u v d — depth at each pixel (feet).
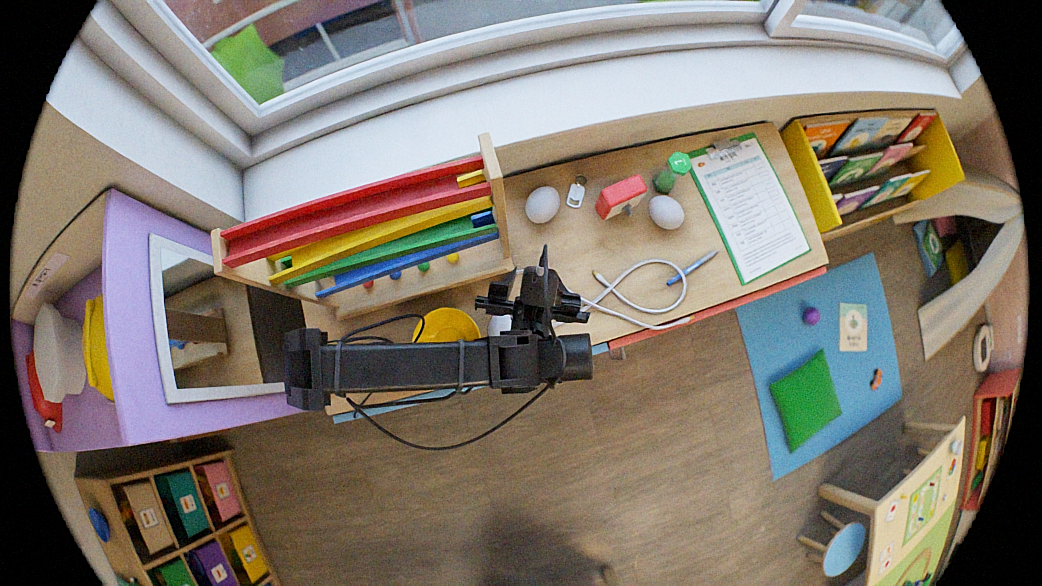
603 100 2.517
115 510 2.402
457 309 2.710
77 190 1.201
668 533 5.077
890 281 5.552
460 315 2.763
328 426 5.311
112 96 1.119
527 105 2.512
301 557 5.009
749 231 2.950
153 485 3.295
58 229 1.300
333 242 1.997
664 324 2.935
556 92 2.525
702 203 2.993
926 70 2.698
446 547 5.075
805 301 5.493
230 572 3.894
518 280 2.918
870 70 2.627
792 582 4.853
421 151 2.472
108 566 2.180
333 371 1.399
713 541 5.038
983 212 3.747
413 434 5.303
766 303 5.490
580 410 5.341
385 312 2.891
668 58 2.572
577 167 3.031
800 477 5.139
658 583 4.959
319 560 5.010
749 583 4.898
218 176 2.166
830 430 5.205
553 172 3.026
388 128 2.498
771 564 4.934
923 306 5.334
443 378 1.546
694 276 2.917
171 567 2.861
